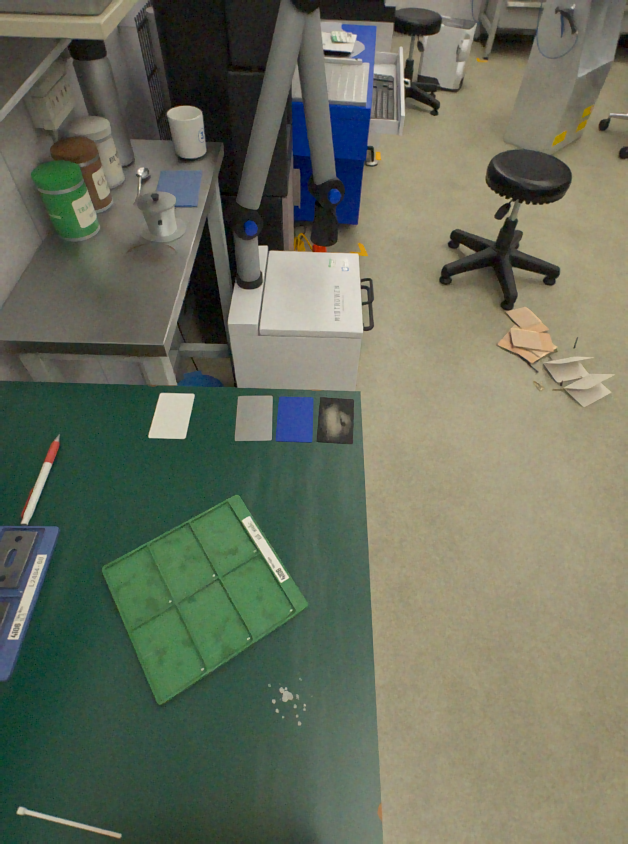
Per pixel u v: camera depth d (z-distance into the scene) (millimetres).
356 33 2000
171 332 803
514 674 1271
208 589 585
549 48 2709
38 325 783
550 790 1127
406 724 1198
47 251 903
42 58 921
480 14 4193
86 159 906
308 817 462
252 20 1119
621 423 1783
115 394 766
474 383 1882
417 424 1755
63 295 829
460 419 1774
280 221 1510
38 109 874
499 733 1192
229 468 690
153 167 1102
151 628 556
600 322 2116
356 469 695
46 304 814
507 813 1099
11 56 829
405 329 2056
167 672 530
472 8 4063
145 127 1475
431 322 2087
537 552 1475
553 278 2252
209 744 494
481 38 4389
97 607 572
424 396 1836
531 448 1705
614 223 2600
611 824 1092
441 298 2186
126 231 948
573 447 1712
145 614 565
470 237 2307
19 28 612
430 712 1215
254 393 775
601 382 1903
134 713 509
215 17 1115
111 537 624
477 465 1657
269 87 981
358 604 582
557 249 2440
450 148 3079
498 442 1717
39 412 741
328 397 774
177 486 671
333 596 587
